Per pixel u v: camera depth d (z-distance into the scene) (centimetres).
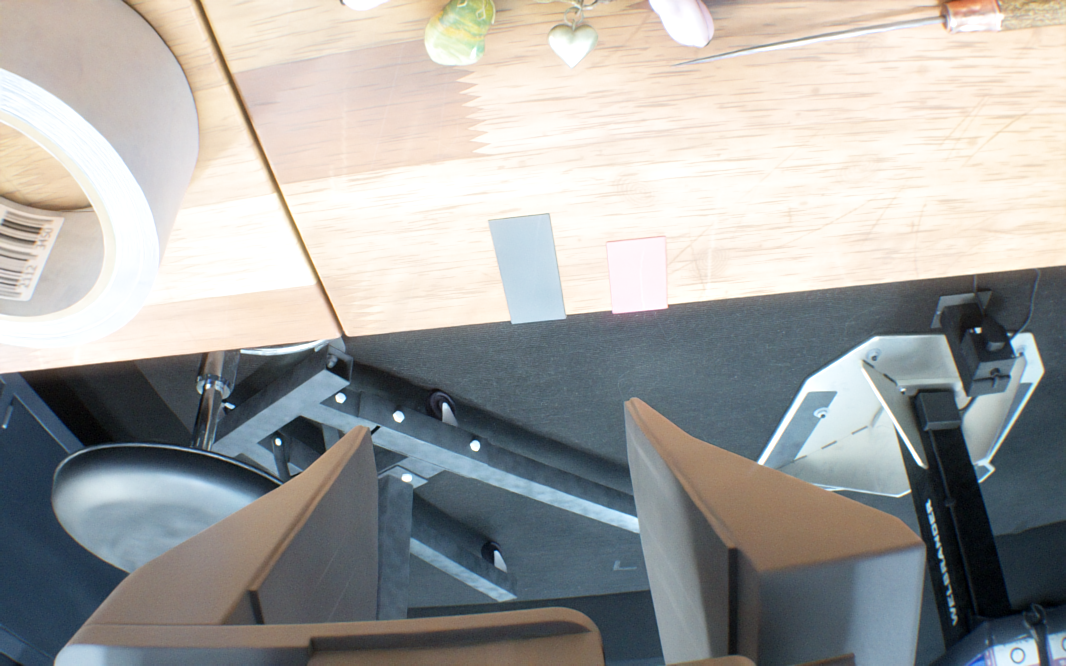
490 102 23.3
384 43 21.8
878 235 27.1
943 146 23.9
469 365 173.0
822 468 194.5
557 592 266.4
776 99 23.0
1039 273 149.3
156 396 183.3
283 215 26.6
